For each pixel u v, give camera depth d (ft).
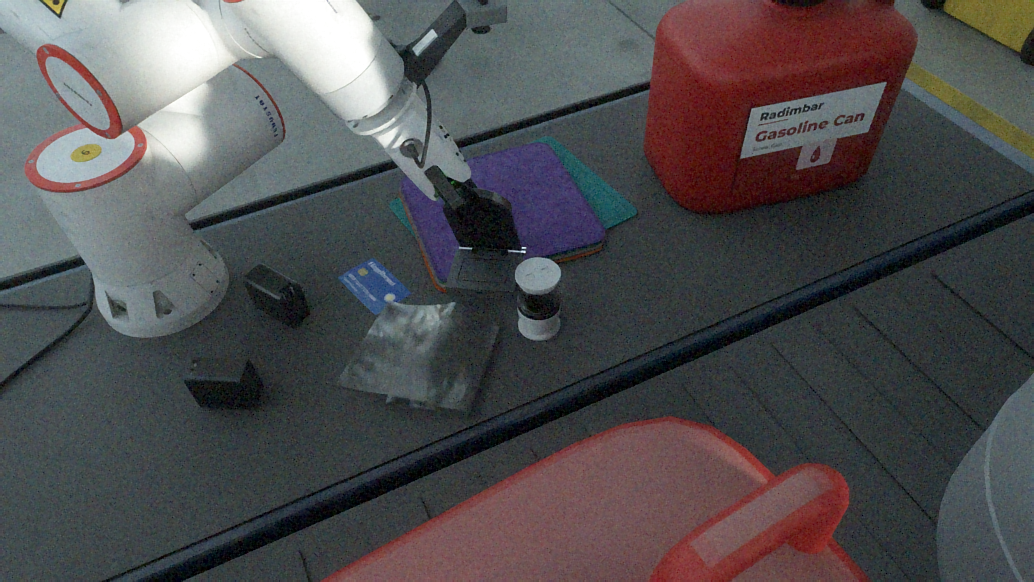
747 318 2.884
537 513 1.315
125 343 2.865
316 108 8.742
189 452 2.542
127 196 2.499
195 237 2.911
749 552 1.041
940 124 3.635
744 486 1.364
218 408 2.657
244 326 2.905
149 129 2.621
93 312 2.975
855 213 3.235
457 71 9.184
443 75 9.133
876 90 2.917
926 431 2.532
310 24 1.873
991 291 2.921
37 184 2.413
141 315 2.809
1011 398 1.830
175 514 2.394
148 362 2.802
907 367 2.707
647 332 2.832
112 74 1.823
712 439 1.443
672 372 2.721
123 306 2.808
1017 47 8.312
